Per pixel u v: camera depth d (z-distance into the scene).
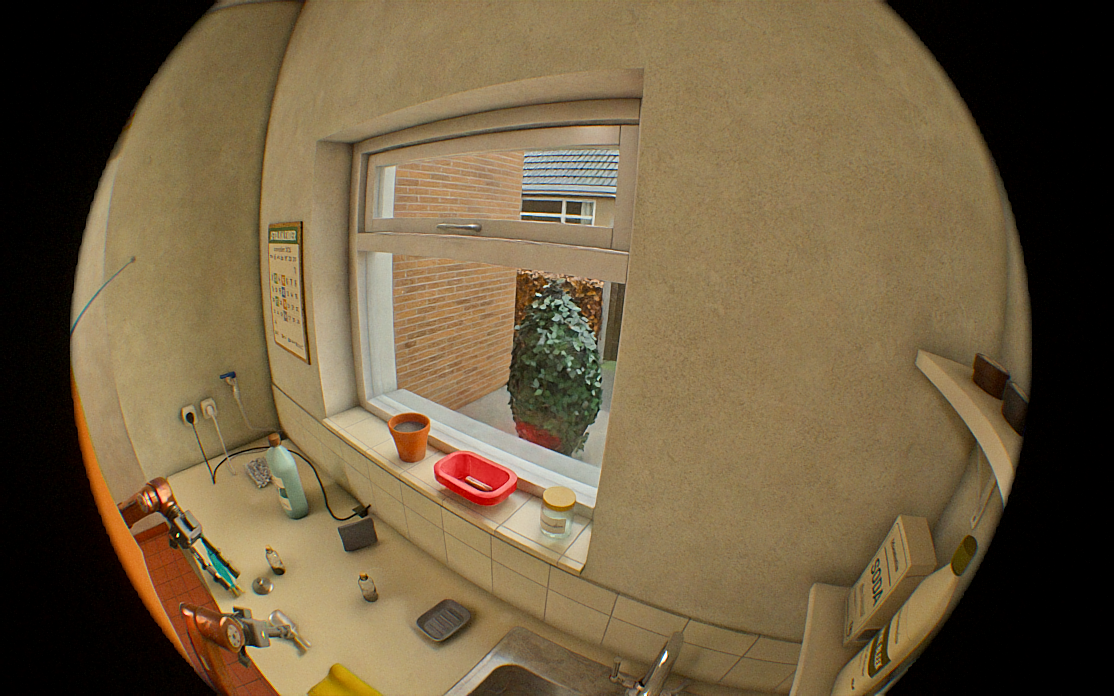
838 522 0.422
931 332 0.314
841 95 0.306
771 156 0.385
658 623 0.618
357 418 1.131
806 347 0.417
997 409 0.143
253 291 1.216
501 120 0.704
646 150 0.464
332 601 0.729
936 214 0.275
